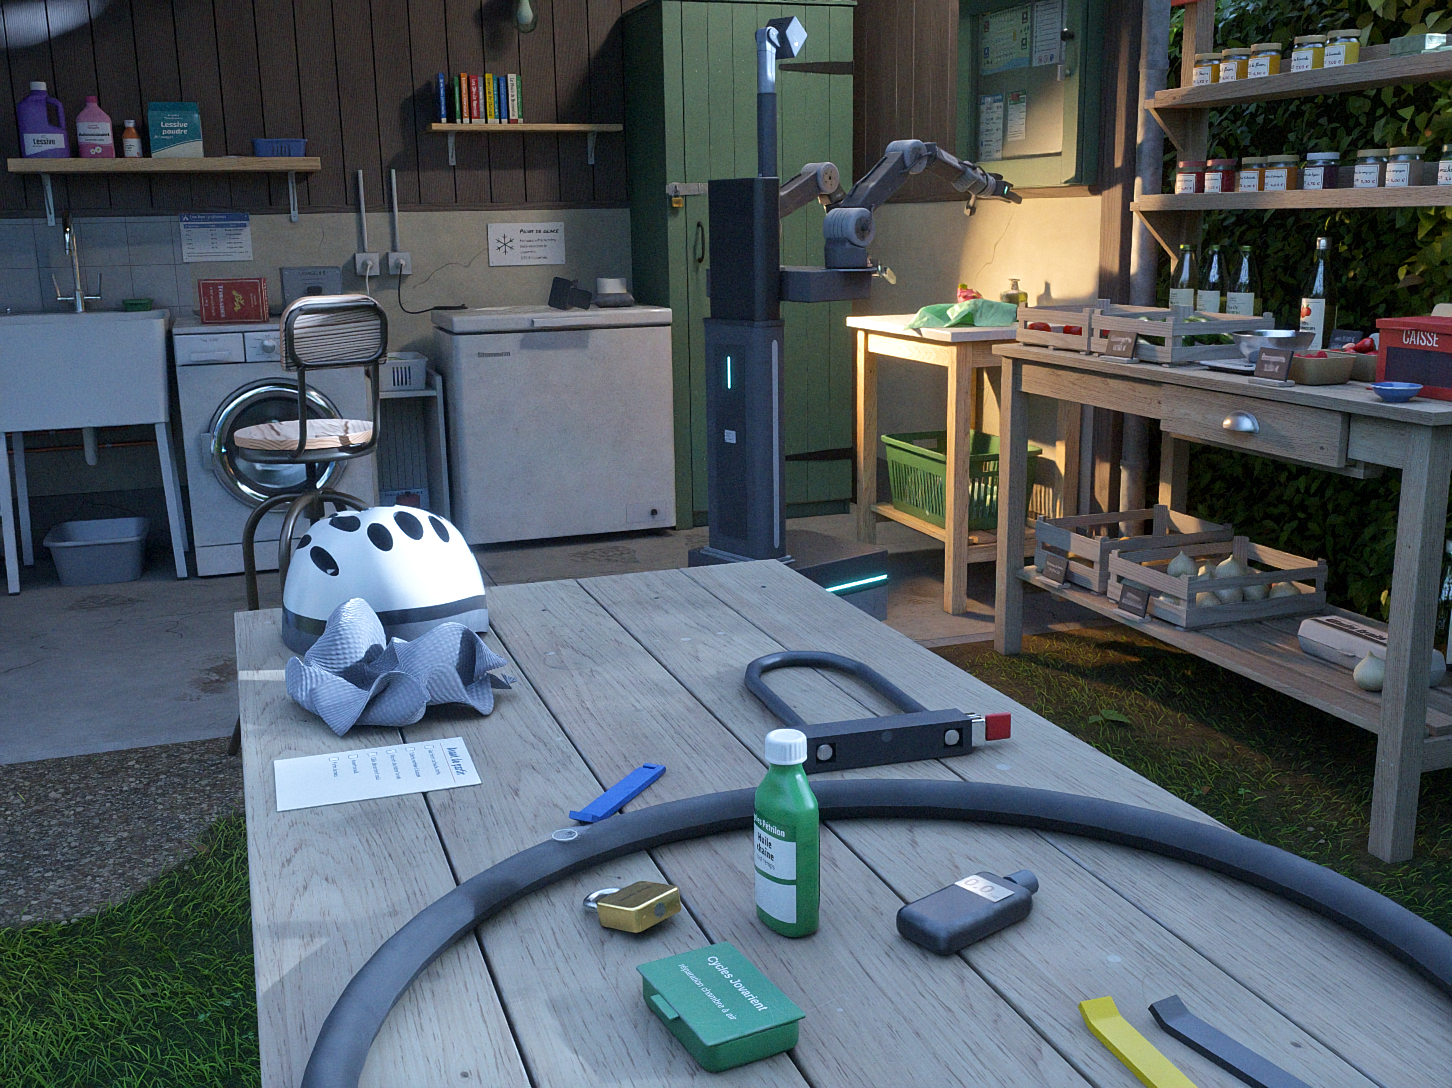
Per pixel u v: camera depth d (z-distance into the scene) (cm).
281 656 140.7
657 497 530.6
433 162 537.7
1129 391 326.8
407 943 79.1
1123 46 392.2
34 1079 204.0
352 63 521.1
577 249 562.5
